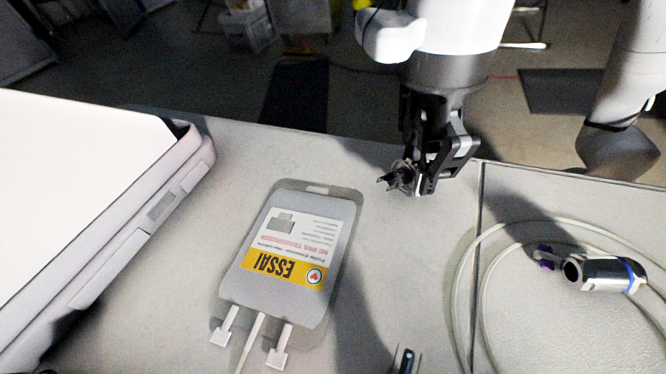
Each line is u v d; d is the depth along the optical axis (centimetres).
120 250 29.5
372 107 168.4
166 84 231.1
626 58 36.4
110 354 25.2
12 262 22.9
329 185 34.8
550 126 136.8
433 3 17.8
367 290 25.8
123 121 28.6
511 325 22.3
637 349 20.2
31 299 24.0
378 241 28.9
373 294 25.4
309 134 42.6
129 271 30.8
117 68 270.8
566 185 30.1
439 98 22.1
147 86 233.8
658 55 33.8
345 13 281.8
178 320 26.4
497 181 31.7
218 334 24.6
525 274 24.7
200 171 37.5
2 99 20.4
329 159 38.1
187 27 325.6
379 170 35.4
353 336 23.4
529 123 140.3
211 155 39.3
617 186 29.2
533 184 30.8
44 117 22.8
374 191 33.3
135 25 362.9
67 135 24.4
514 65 176.6
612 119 47.3
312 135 42.1
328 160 38.0
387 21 18.4
